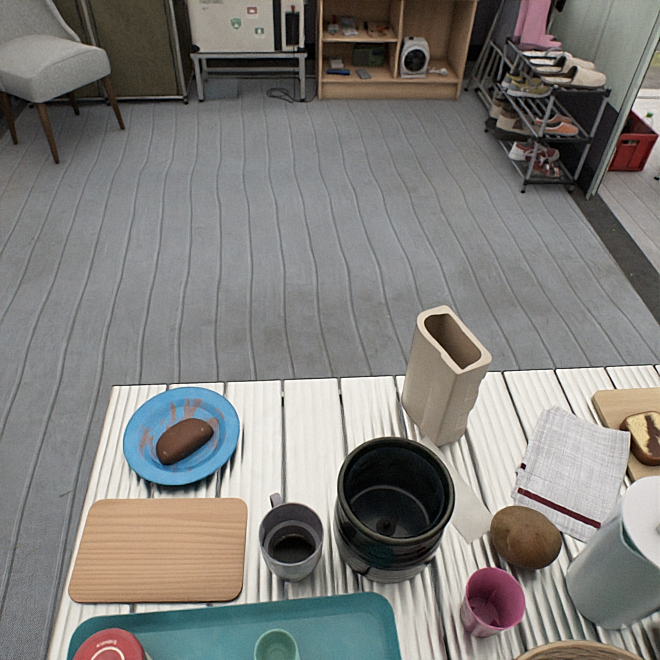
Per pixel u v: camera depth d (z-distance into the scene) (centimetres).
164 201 259.5
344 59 362.6
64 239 236.9
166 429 86.9
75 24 298.5
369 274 225.3
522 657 59.7
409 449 72.2
